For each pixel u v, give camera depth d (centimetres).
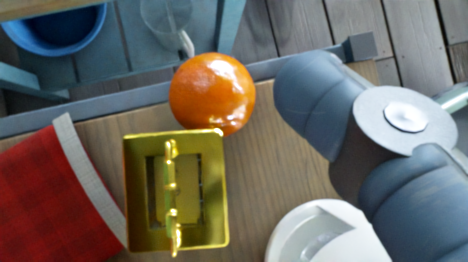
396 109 6.6
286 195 37.3
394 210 5.8
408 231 5.6
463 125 101.2
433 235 5.3
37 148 34.0
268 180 37.2
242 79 31.0
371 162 6.4
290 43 125.7
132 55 100.3
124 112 39.5
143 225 25.0
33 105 119.7
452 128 6.5
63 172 34.1
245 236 36.9
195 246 25.2
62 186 34.1
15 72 87.1
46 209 34.0
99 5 92.6
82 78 99.3
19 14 47.4
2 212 33.7
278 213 37.2
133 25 100.6
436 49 128.9
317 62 7.7
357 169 6.8
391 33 128.0
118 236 34.3
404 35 128.3
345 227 35.8
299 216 35.7
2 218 33.7
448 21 129.5
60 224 34.0
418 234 5.5
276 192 37.3
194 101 29.8
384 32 127.7
